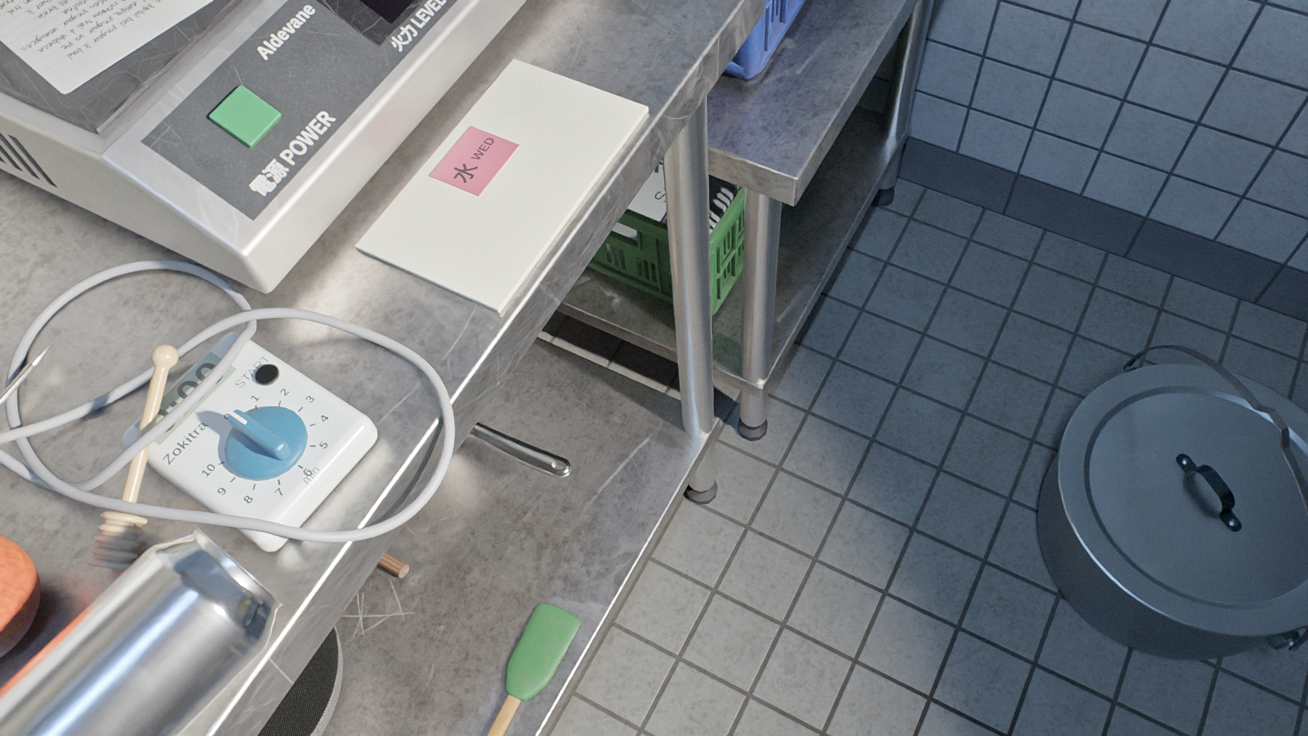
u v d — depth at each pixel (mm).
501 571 1170
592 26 681
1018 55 1402
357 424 508
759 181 959
